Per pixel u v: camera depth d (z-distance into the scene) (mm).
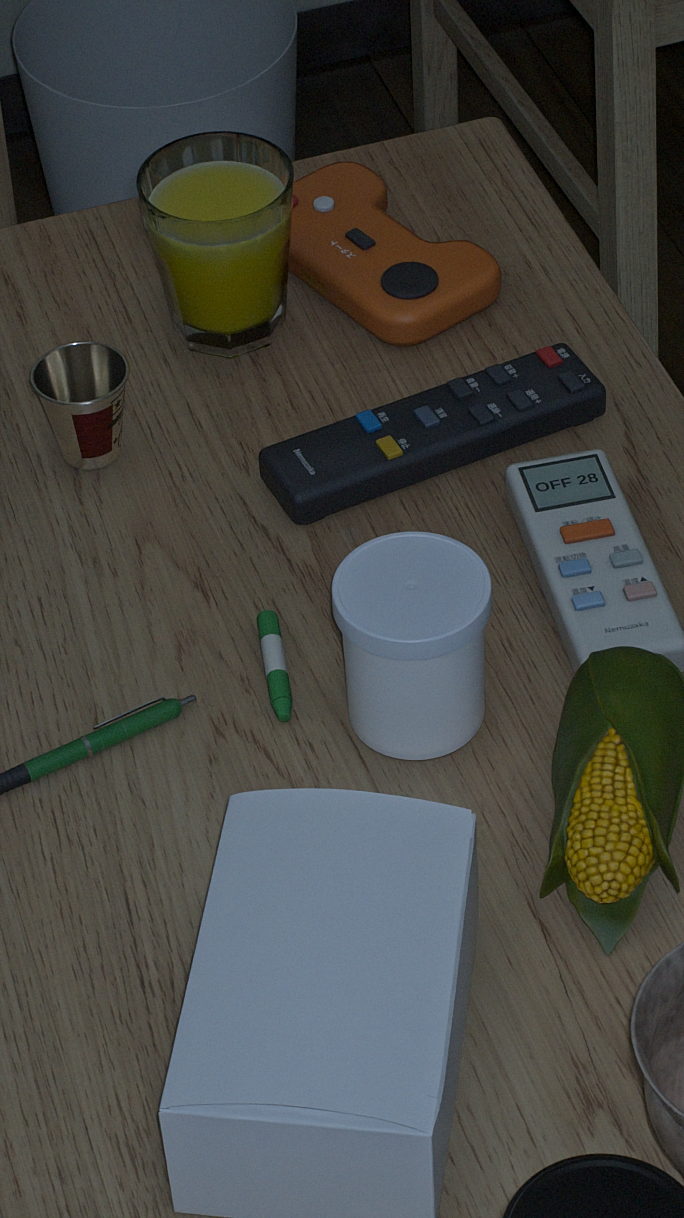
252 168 1472
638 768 1178
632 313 1998
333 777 1261
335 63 2513
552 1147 1109
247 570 1364
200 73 2216
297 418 1447
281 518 1391
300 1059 1048
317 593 1350
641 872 1169
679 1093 1070
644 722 1196
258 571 1363
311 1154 1051
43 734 1290
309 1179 1063
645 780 1177
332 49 2503
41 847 1239
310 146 2419
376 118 2445
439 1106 1042
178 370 1481
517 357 1476
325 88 2484
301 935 1092
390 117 2446
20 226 1584
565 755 1201
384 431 1403
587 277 1523
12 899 1217
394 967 1081
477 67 2176
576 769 1185
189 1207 1090
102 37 2182
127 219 1584
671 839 1224
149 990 1177
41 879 1225
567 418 1421
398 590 1228
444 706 1243
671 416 1434
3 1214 1099
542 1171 943
